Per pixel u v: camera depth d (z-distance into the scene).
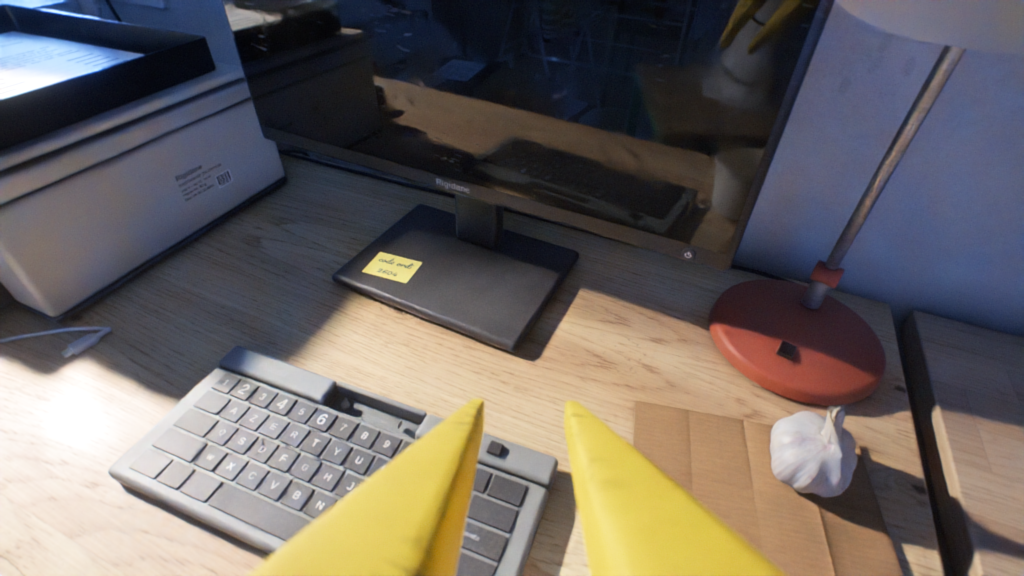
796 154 0.479
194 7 0.671
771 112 0.310
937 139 0.427
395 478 0.106
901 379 0.437
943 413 0.411
